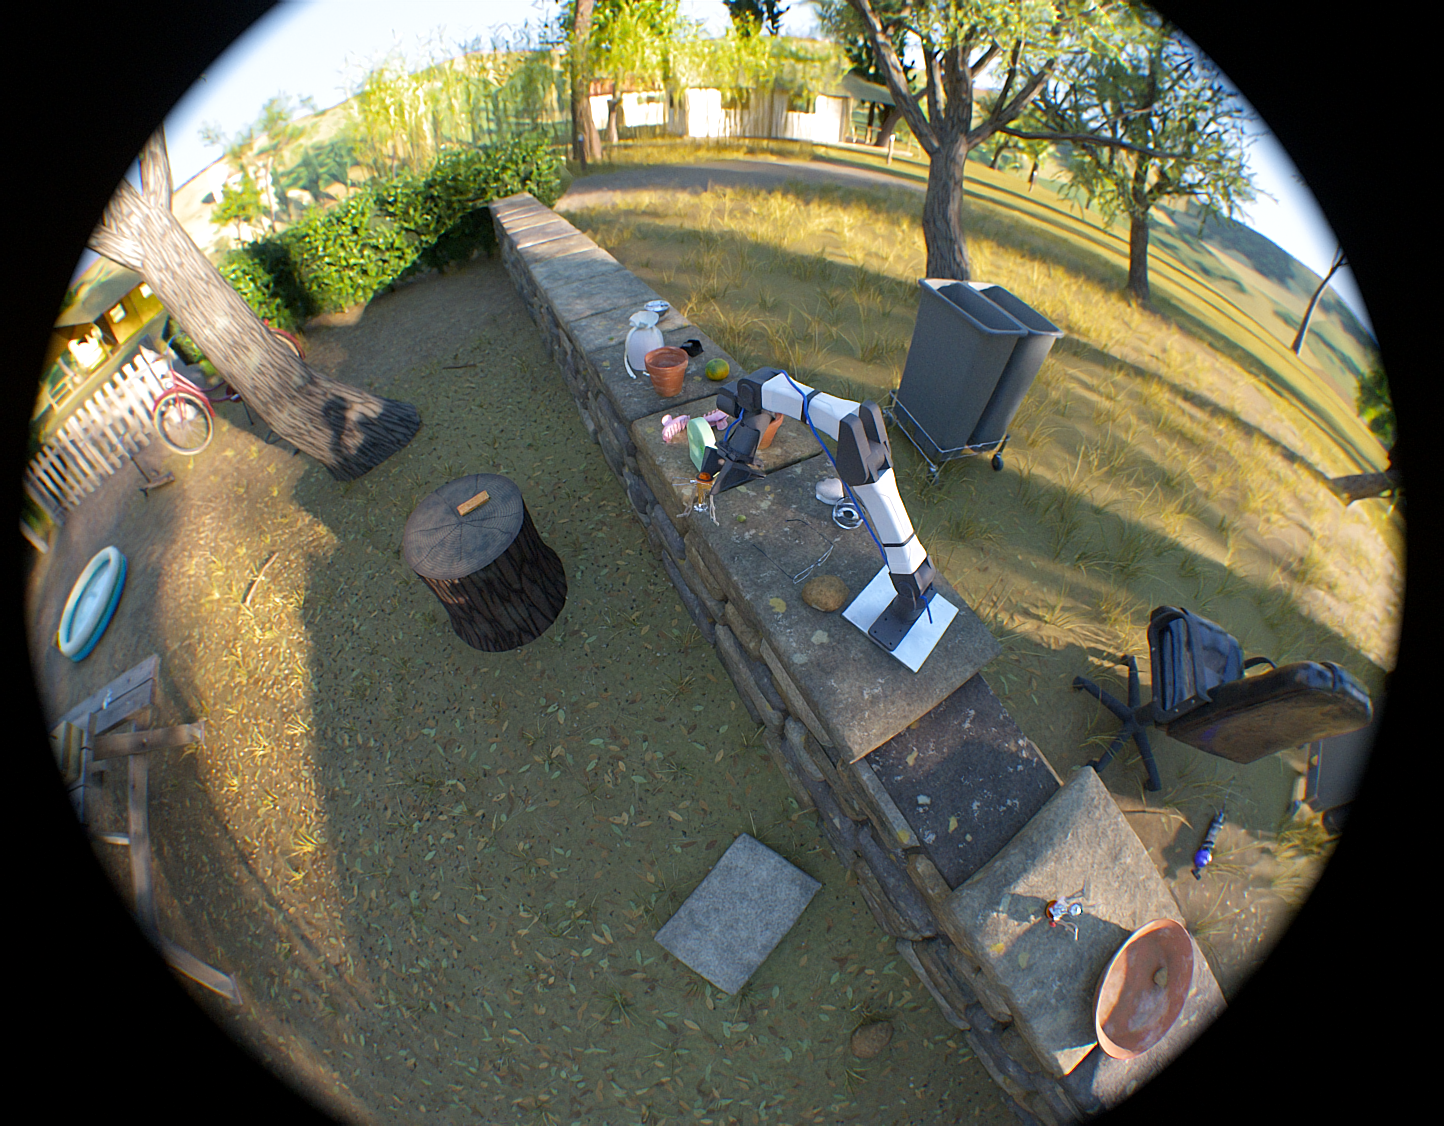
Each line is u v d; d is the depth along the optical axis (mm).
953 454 2139
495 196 3879
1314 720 487
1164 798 1171
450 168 3308
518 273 3330
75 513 2210
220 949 702
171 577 1777
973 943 560
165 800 1007
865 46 11536
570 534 2005
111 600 1528
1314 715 477
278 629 1646
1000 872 626
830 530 1105
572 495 2106
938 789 802
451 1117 575
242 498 2187
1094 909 540
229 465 2419
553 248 2437
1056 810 682
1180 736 886
